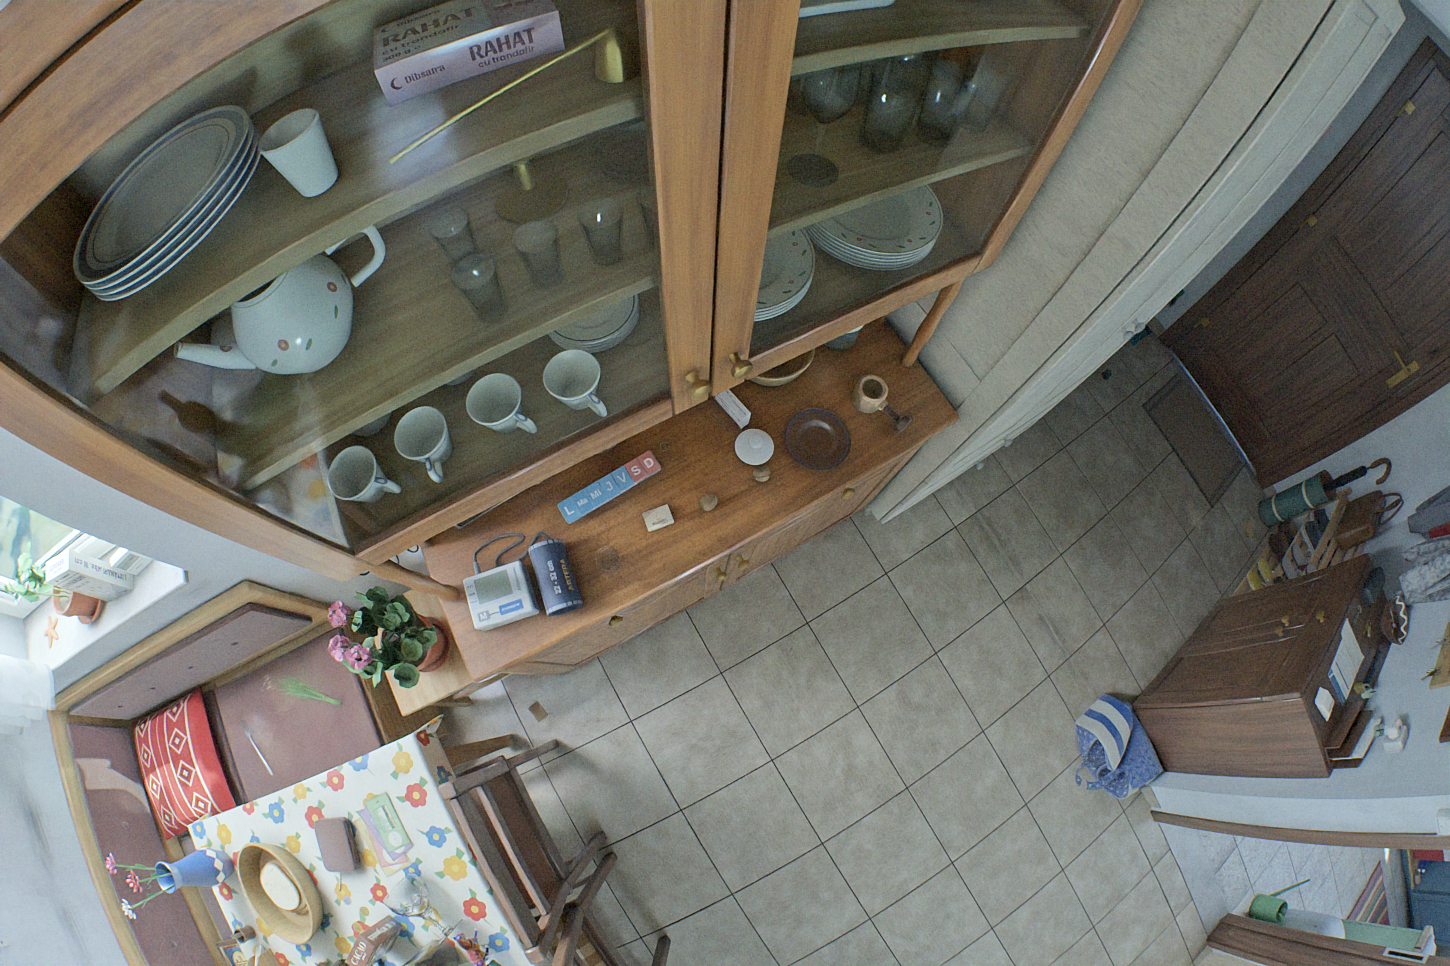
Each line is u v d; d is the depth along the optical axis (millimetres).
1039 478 2042
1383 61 705
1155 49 456
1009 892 1434
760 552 1477
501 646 980
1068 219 725
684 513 1090
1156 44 450
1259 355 1839
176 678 1080
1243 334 1883
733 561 1348
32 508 498
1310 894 1174
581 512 1064
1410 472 1192
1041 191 745
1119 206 632
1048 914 1384
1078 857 1464
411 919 833
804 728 1691
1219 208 599
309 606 1239
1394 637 891
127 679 935
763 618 1834
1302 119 451
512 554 1050
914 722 1693
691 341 619
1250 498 2011
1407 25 529
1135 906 1350
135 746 1092
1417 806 437
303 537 524
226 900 779
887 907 1442
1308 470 1743
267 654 1320
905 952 1369
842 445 1133
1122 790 1512
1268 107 365
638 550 1060
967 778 1610
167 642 964
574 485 1108
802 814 1578
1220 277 1881
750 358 738
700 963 1369
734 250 514
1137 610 1825
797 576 1891
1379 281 1140
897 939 1391
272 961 722
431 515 646
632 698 1723
